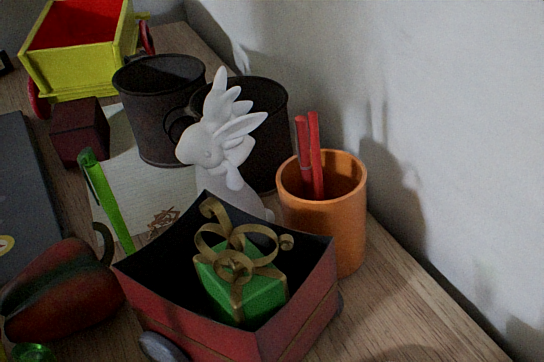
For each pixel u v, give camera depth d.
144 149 0.609
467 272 0.455
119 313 0.453
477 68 0.350
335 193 0.502
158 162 0.613
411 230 0.518
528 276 0.384
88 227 0.538
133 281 0.346
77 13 0.787
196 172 0.449
